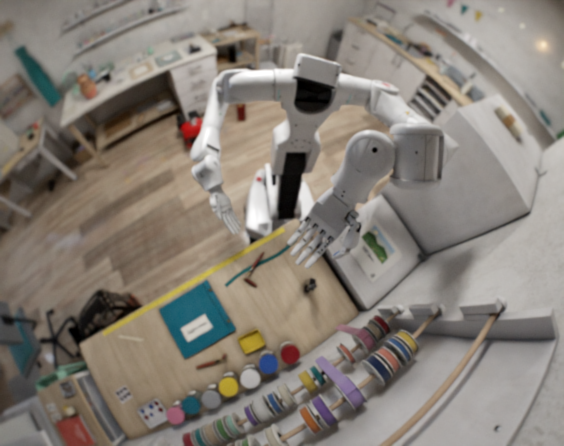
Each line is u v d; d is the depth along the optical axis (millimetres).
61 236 1620
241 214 1875
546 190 357
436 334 335
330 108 611
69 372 900
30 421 453
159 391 643
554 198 295
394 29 1911
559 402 58
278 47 2328
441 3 1263
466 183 554
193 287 795
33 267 1459
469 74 1631
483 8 912
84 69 1265
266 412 359
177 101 2070
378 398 283
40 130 1194
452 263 598
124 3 972
